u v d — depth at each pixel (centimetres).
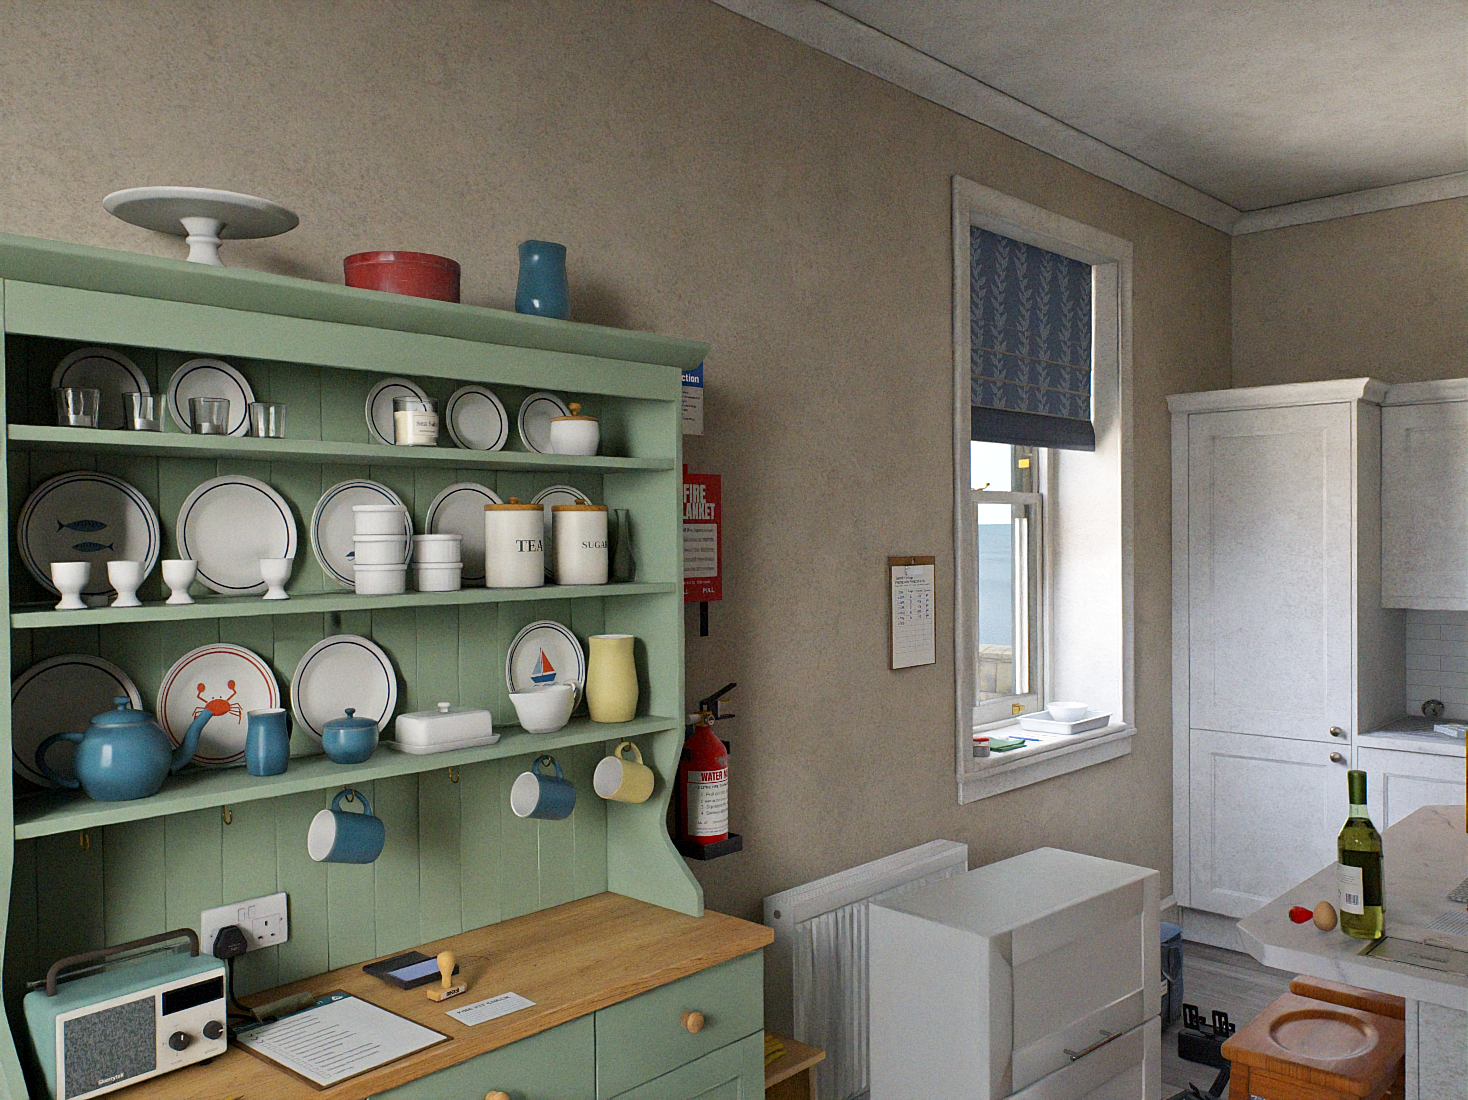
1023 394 421.3
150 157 197.5
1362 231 494.8
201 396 199.2
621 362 237.2
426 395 229.0
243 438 182.6
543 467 235.6
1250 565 466.2
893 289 347.6
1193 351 501.7
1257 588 464.6
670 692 250.4
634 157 274.7
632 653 246.5
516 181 250.8
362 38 225.1
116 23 193.6
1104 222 443.1
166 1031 172.9
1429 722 463.6
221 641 202.6
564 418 235.7
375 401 221.7
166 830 196.2
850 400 333.2
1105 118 400.5
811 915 300.4
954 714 371.5
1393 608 458.5
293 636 211.9
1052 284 434.6
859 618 336.4
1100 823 442.4
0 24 181.6
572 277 261.7
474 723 217.6
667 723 247.2
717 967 229.5
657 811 253.7
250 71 209.6
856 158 334.8
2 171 181.8
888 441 346.1
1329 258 503.5
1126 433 453.7
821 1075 305.1
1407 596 454.7
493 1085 192.1
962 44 338.8
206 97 204.1
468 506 237.4
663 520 250.9
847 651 332.5
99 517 187.8
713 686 294.0
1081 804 431.6
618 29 271.1
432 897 232.5
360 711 219.7
